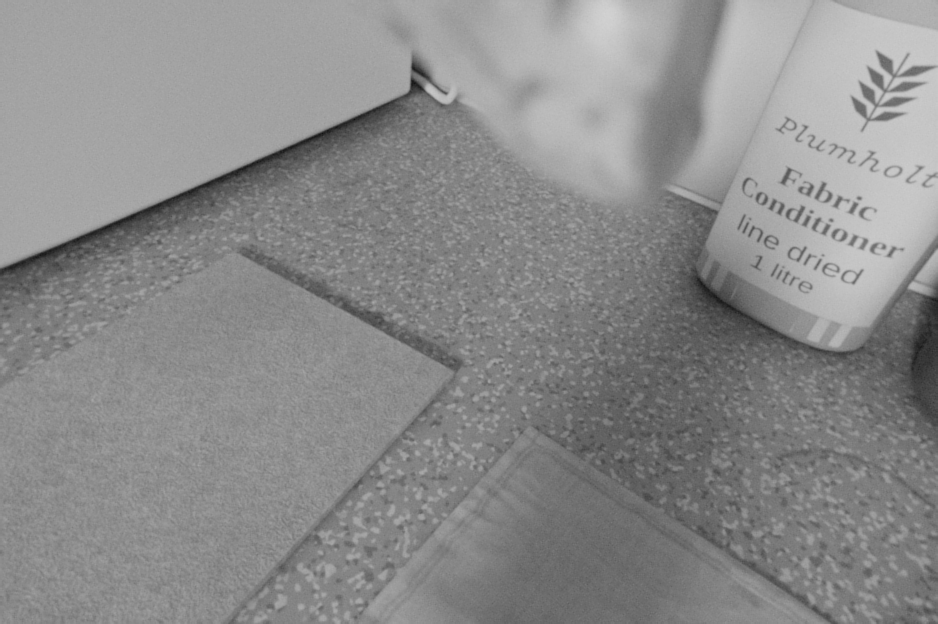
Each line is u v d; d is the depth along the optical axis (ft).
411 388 1.016
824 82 1.004
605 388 1.080
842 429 1.073
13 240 1.061
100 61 1.041
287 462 0.900
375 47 1.511
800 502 0.963
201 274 1.155
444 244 1.318
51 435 0.897
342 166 1.488
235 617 0.767
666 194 1.547
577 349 1.139
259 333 1.067
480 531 0.869
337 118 1.514
